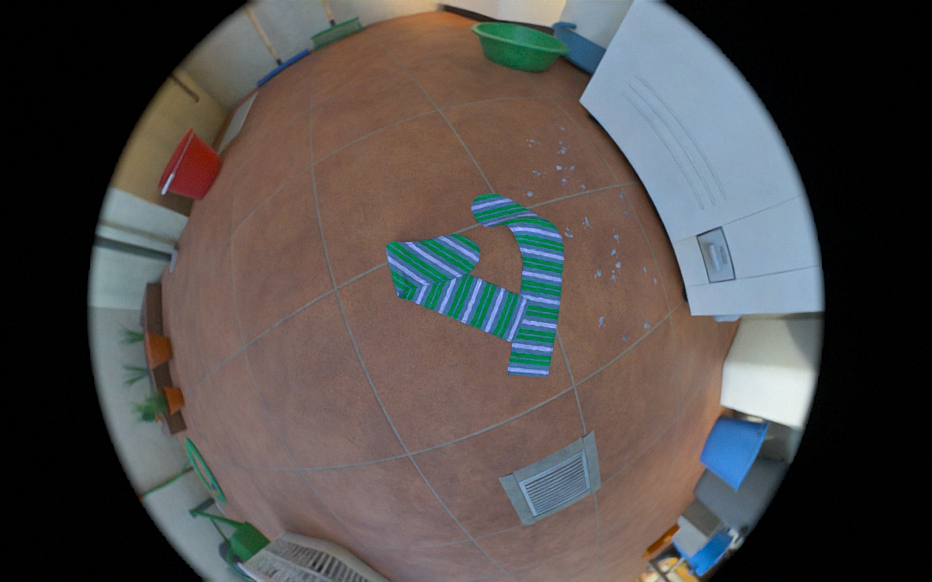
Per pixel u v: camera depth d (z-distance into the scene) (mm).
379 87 327
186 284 313
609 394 299
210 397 300
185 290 312
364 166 316
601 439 296
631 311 304
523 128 318
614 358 302
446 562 283
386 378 303
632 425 296
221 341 306
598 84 209
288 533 267
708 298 215
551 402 300
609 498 288
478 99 322
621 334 303
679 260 272
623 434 295
